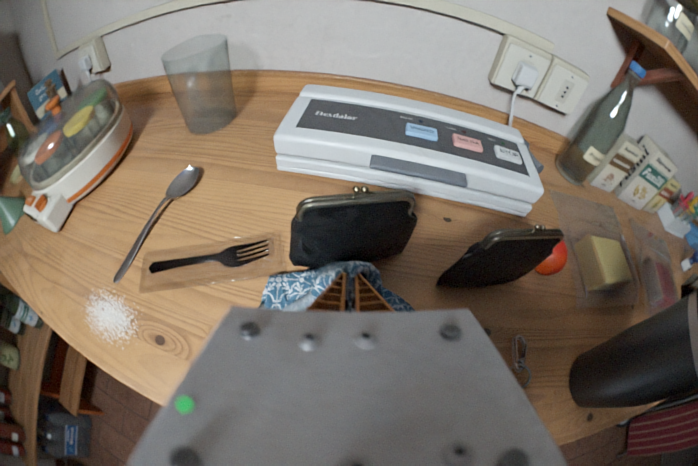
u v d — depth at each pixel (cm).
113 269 25.2
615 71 29.4
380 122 33.7
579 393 20.3
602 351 19.4
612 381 15.8
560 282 30.6
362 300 13.5
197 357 5.6
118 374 18.8
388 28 37.0
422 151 31.4
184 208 31.4
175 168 35.1
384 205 21.7
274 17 36.5
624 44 24.0
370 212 21.8
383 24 36.5
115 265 25.5
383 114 34.9
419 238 32.3
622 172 39.4
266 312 8.0
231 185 34.1
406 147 31.5
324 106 34.8
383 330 7.4
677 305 11.4
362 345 6.6
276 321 7.6
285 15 36.2
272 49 42.1
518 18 29.9
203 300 25.3
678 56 11.2
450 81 43.4
